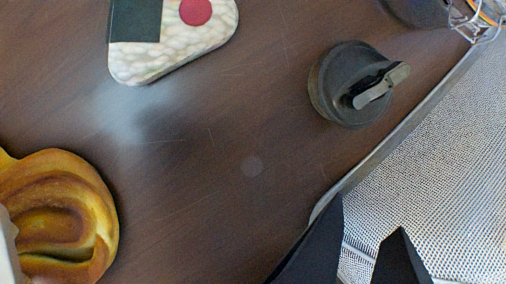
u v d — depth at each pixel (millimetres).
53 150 155
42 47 154
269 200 207
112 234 164
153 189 187
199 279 205
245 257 210
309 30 193
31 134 161
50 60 157
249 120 194
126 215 185
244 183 200
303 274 53
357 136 214
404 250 78
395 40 209
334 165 214
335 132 210
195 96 183
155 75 152
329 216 73
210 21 146
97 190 161
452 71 223
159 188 188
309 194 213
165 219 192
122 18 134
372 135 217
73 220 141
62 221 140
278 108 197
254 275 214
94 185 165
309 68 197
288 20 189
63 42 157
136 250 190
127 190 183
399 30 209
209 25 146
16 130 158
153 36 140
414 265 72
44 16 151
